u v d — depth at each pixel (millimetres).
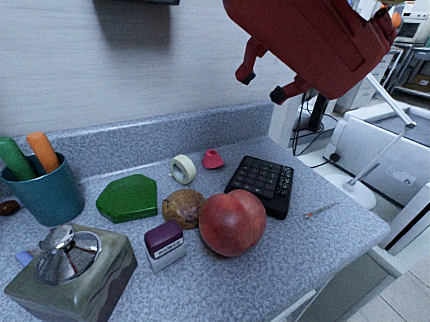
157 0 262
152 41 336
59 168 271
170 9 324
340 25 193
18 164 259
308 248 297
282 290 250
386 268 505
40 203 272
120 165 406
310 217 344
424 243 546
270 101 513
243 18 172
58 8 268
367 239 316
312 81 242
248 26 179
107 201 322
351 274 599
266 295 244
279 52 204
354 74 245
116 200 324
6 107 297
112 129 361
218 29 375
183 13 335
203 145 479
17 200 319
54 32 278
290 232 318
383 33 226
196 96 427
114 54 321
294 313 626
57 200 282
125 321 217
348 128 726
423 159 566
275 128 602
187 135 443
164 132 413
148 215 322
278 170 415
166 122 403
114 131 364
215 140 488
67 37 286
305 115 1084
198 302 235
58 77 305
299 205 365
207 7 347
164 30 336
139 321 218
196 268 266
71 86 318
